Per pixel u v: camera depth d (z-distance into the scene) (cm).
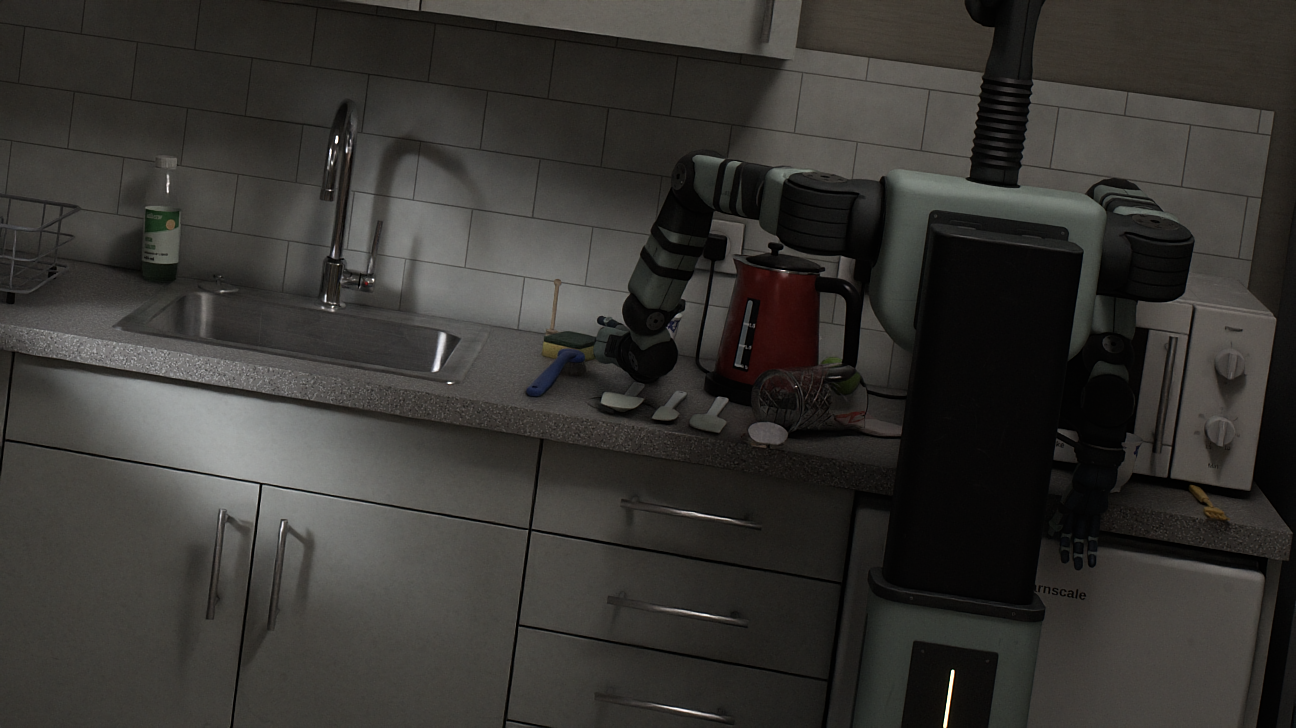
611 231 467.5
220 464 424.9
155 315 447.3
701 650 410.7
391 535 419.8
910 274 366.8
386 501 419.7
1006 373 354.8
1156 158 448.1
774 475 403.1
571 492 413.6
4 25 488.4
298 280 479.5
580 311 469.3
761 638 408.7
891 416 436.1
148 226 475.0
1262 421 446.2
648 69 464.7
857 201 373.2
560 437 409.5
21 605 433.0
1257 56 444.5
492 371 434.5
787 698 408.4
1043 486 355.6
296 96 477.9
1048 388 354.2
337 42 475.8
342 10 475.3
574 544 413.9
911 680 357.2
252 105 479.6
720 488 408.8
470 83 471.3
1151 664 393.2
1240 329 404.0
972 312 354.9
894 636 357.4
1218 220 446.5
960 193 365.5
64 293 456.8
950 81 454.3
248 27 479.0
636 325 412.0
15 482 432.1
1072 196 368.3
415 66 473.2
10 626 433.6
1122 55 448.9
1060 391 355.0
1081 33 450.1
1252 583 389.7
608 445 408.0
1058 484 401.5
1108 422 385.1
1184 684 392.4
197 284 477.5
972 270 354.5
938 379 356.0
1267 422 442.1
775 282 430.8
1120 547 395.4
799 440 410.6
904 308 367.1
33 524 431.9
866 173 458.0
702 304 464.9
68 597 431.3
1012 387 354.8
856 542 401.4
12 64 488.5
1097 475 386.1
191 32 481.2
